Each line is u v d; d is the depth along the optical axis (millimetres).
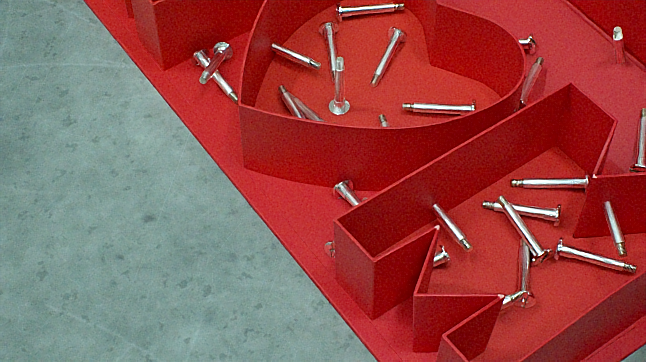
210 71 731
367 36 772
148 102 748
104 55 773
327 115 730
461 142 676
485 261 666
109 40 781
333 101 735
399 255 609
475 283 657
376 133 656
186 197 702
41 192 704
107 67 766
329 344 640
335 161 679
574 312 645
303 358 635
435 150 674
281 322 649
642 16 714
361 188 697
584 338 606
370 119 728
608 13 739
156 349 639
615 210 657
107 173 713
